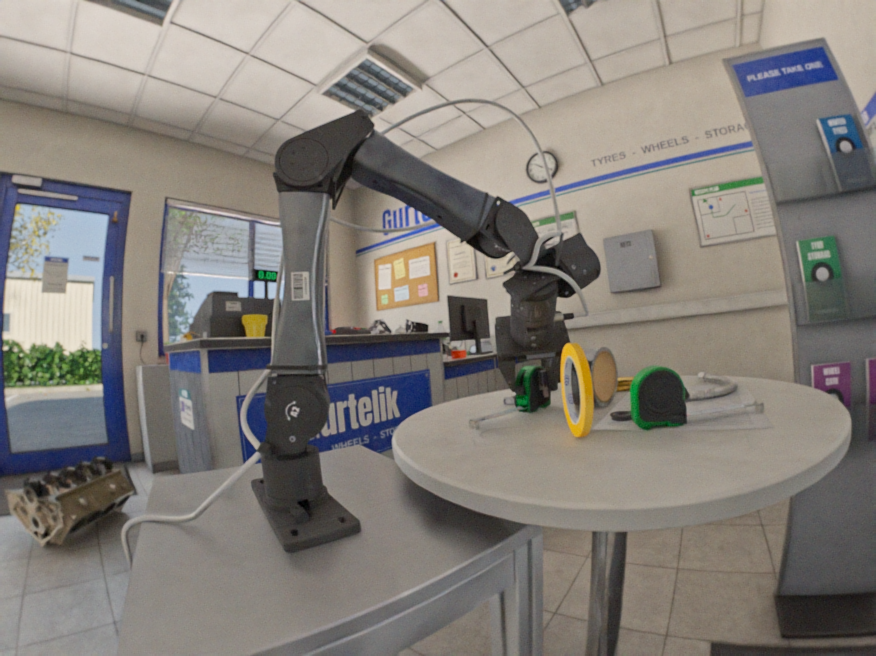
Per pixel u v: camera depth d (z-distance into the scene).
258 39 1.860
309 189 0.361
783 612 0.547
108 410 2.130
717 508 0.191
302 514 0.297
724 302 2.069
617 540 0.465
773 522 0.973
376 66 2.287
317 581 0.215
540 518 0.239
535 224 2.995
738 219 2.031
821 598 0.523
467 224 0.414
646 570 0.954
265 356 1.218
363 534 0.290
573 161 2.802
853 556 0.505
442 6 1.814
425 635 0.208
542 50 2.242
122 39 1.476
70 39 1.276
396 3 1.771
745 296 1.981
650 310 2.386
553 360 0.504
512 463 0.330
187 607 0.163
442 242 3.613
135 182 2.405
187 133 2.672
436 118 3.099
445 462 0.350
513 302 0.450
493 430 0.464
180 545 0.238
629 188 2.525
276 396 0.322
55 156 1.829
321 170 0.359
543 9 1.852
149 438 2.021
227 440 1.054
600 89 2.638
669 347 2.333
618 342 2.565
